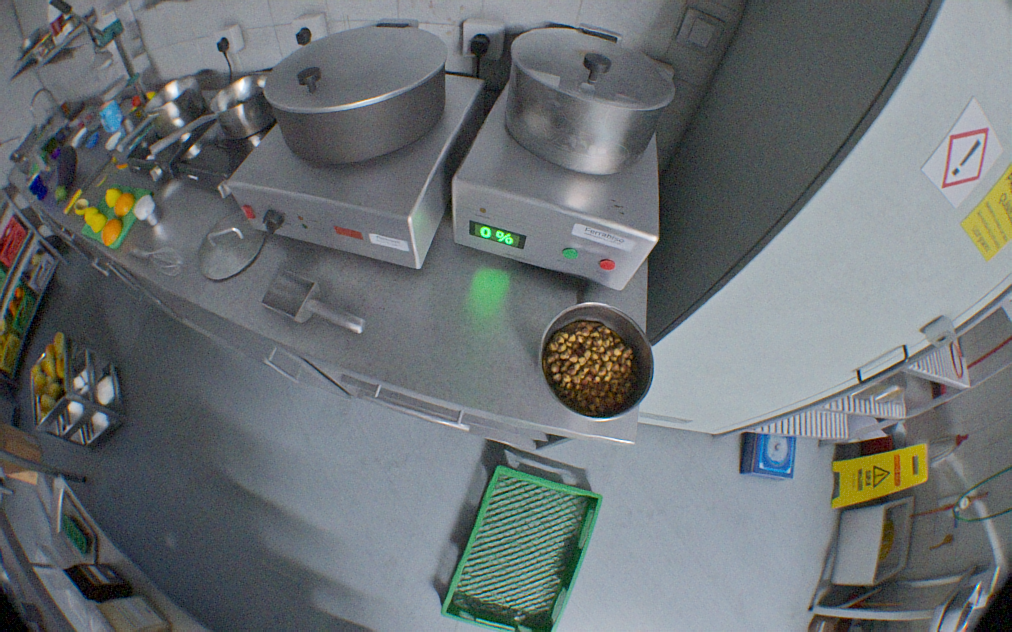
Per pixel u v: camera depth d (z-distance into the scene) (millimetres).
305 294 544
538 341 552
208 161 614
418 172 507
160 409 1114
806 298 450
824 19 248
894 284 345
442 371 514
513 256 588
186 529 873
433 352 528
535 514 1147
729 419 1072
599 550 1084
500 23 638
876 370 564
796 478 1217
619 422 496
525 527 1124
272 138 534
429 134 555
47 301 1171
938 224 227
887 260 320
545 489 1204
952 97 113
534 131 467
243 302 530
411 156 524
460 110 597
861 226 303
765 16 393
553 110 422
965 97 98
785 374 687
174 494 938
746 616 864
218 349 1319
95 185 644
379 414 1292
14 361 747
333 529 1036
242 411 1204
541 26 642
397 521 1091
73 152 621
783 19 343
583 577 1025
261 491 1055
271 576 877
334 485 1126
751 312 523
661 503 1185
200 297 522
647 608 944
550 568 1043
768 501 1168
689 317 586
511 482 1210
